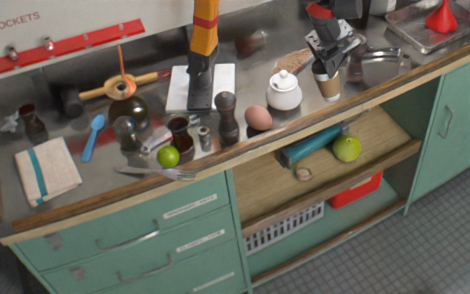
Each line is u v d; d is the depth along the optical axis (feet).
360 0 3.382
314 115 3.897
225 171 3.694
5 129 3.436
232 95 3.527
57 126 3.650
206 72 4.029
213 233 4.027
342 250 5.816
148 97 4.068
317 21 3.397
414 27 5.228
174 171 3.295
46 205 2.961
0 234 2.646
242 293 5.189
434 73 4.621
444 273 5.518
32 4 3.440
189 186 3.539
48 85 4.071
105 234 3.276
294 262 5.231
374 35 5.072
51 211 2.842
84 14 3.755
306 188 4.912
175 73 4.312
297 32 5.055
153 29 4.218
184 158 3.516
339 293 5.271
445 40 4.827
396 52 4.722
